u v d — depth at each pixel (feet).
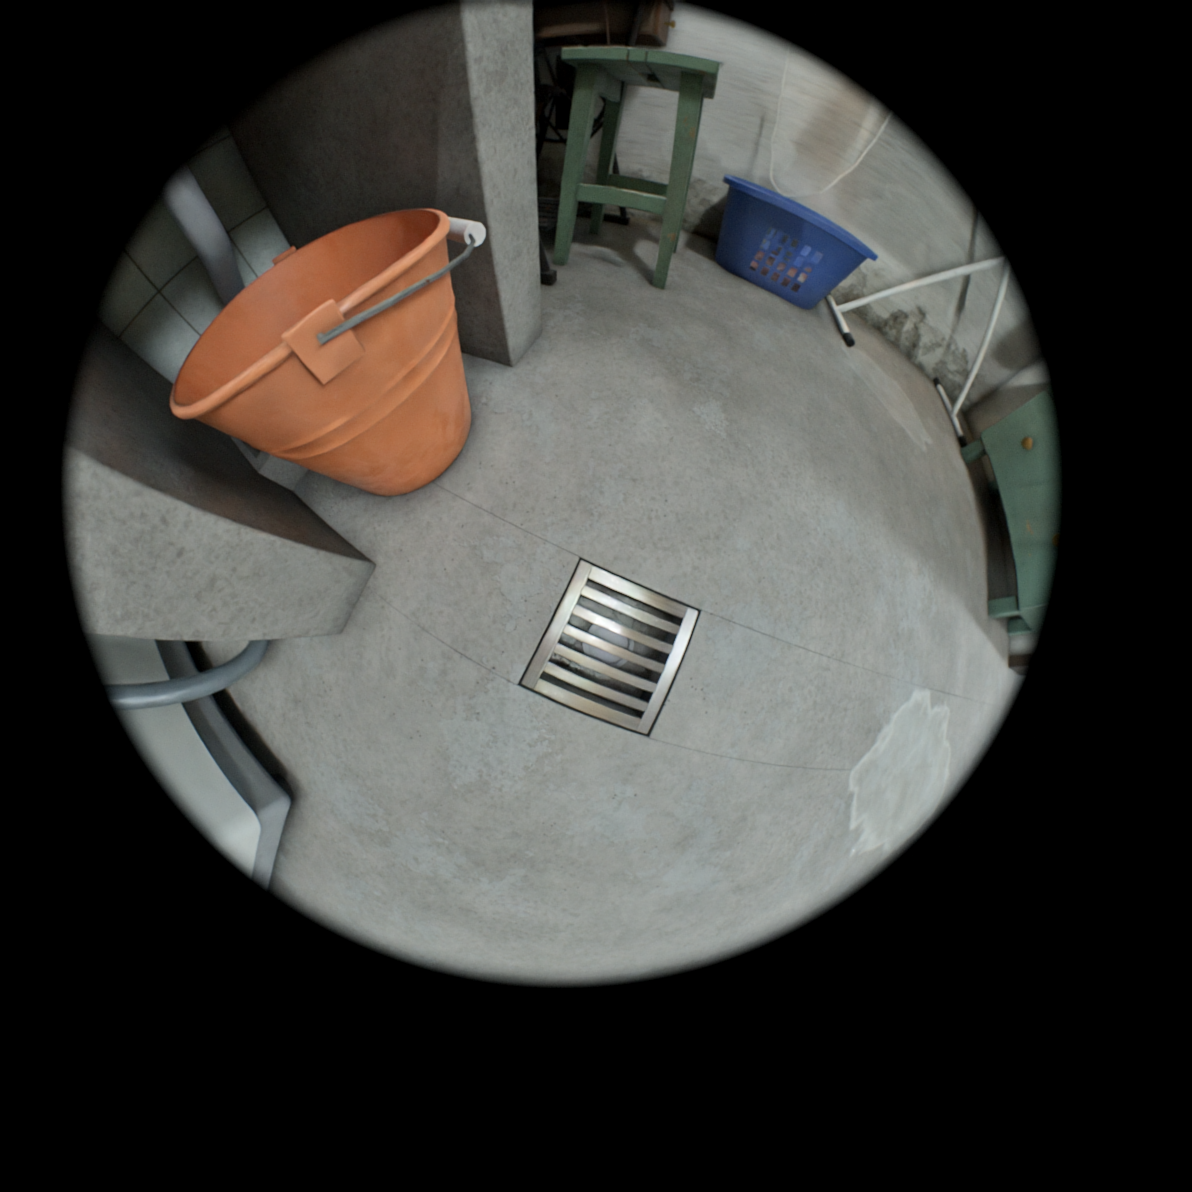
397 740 0.648
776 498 1.025
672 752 0.657
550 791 0.606
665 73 0.498
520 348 1.244
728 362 1.352
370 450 0.637
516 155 0.524
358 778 0.558
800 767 0.567
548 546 0.943
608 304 1.525
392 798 0.544
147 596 0.165
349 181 0.530
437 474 1.001
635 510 0.999
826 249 1.190
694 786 0.593
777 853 0.388
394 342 0.464
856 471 1.097
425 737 0.664
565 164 1.087
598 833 0.530
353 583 0.787
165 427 0.327
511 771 0.634
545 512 0.991
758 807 0.518
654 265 1.826
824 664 0.735
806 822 0.434
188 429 0.465
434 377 0.661
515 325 1.101
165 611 0.199
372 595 0.850
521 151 0.525
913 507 1.011
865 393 1.382
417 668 0.761
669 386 1.248
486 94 0.297
